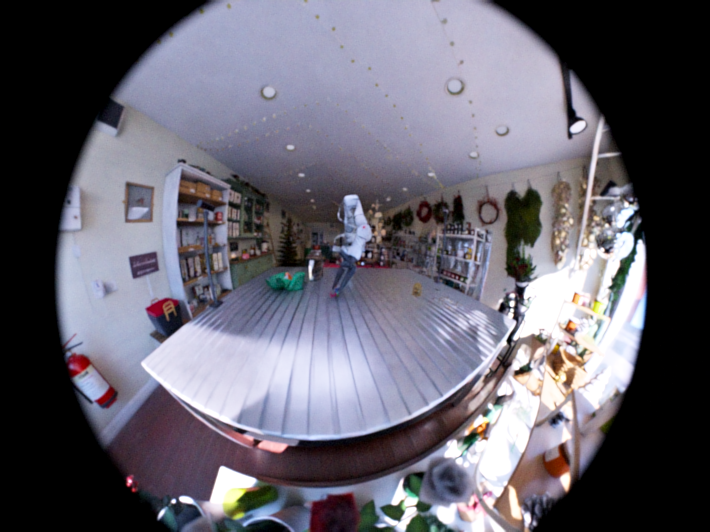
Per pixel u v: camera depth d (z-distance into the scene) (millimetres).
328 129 899
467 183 1263
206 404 75
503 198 728
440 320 438
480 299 1309
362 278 989
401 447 372
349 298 627
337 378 227
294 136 934
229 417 82
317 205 4345
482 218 1169
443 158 1030
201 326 246
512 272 588
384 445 407
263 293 595
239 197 1426
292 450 329
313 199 3624
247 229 2036
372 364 267
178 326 417
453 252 1672
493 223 995
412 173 1689
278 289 640
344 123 813
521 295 461
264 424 102
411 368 246
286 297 582
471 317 430
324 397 182
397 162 1476
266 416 117
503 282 923
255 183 1917
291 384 205
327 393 191
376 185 2476
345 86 358
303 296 612
